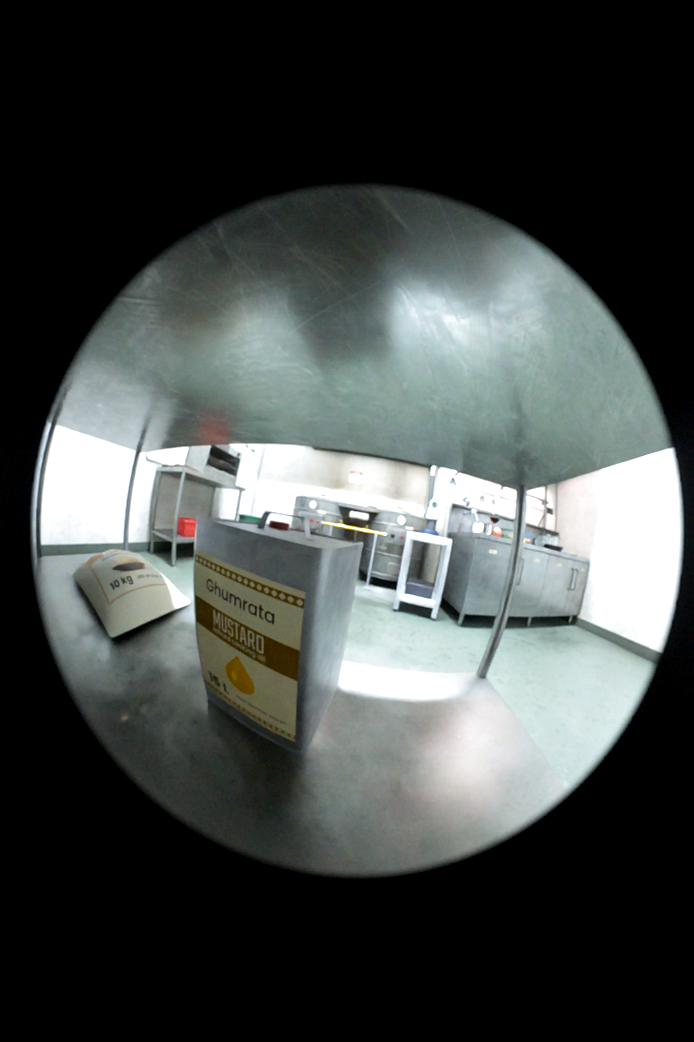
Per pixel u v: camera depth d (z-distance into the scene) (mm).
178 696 192
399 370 209
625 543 672
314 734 235
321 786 138
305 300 114
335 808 103
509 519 1865
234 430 459
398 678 448
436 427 325
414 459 506
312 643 194
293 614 192
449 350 152
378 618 1404
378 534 2193
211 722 183
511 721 237
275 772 143
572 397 112
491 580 1323
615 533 823
